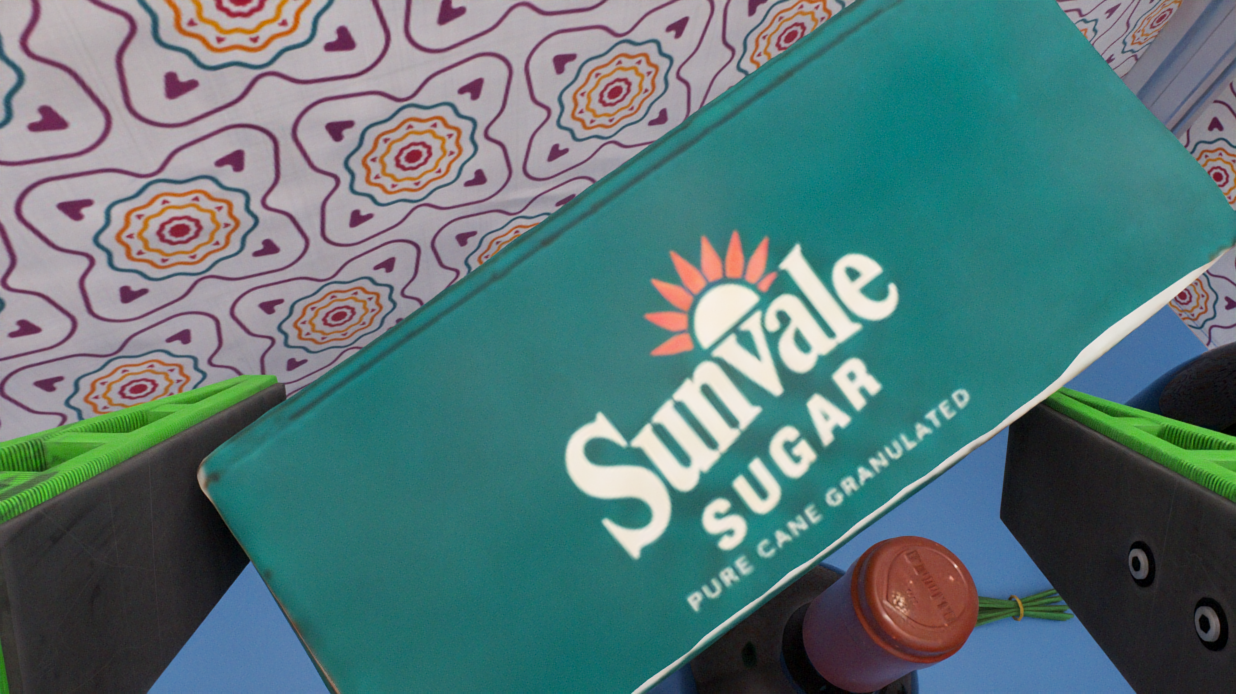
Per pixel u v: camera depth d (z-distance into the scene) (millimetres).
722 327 80
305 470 79
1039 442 93
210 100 267
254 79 268
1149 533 73
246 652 483
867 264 81
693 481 78
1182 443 80
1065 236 81
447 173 344
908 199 82
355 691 77
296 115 287
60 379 336
